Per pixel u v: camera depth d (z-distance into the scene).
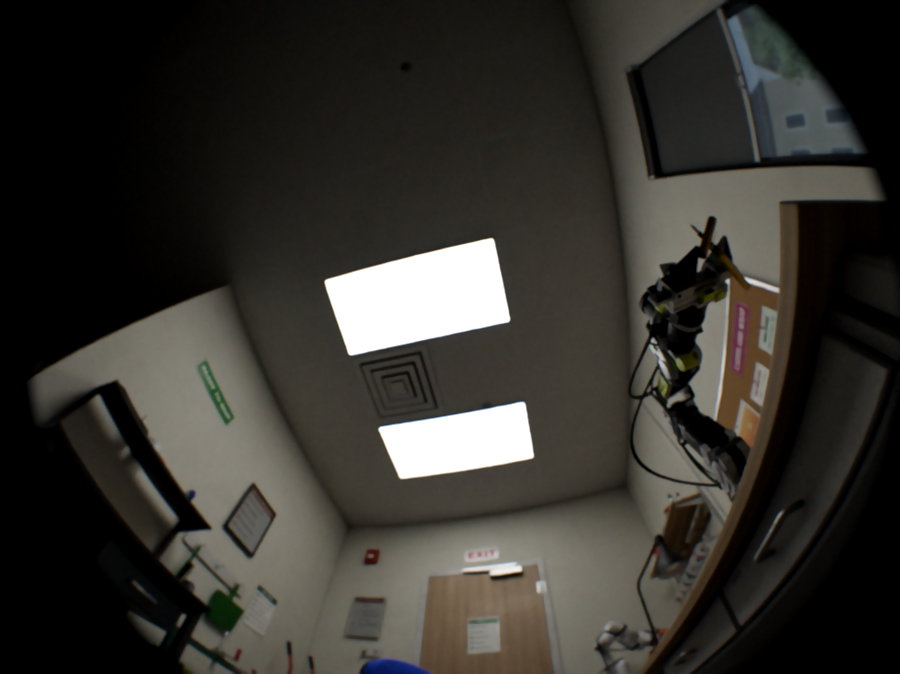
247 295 2.207
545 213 2.011
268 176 1.907
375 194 1.975
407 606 2.130
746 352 1.014
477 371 2.401
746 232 0.895
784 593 0.229
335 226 2.044
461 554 2.560
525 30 1.571
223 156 1.832
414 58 1.654
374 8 1.500
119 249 2.029
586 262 2.116
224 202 1.955
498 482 2.787
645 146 1.419
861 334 0.161
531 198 1.980
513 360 2.369
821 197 0.526
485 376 2.415
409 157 1.892
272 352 2.369
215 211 1.974
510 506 2.903
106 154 1.687
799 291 0.196
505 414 2.518
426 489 2.828
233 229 2.029
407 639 1.844
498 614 1.946
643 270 1.834
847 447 0.167
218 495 1.621
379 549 2.740
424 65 1.674
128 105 1.550
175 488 1.123
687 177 1.149
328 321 2.277
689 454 0.651
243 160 1.855
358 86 1.715
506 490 2.824
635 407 2.378
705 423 0.615
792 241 0.190
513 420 2.538
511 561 2.391
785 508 0.228
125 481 1.008
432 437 2.602
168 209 1.941
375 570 2.510
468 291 2.187
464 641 1.776
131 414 0.978
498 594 2.112
